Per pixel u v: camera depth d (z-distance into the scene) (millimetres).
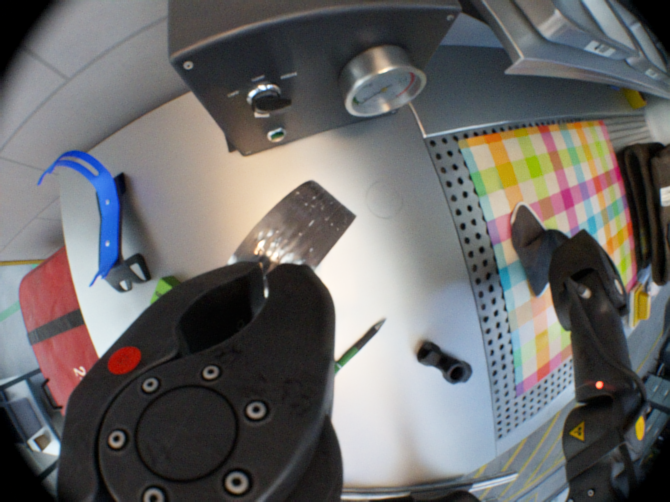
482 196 314
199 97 146
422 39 153
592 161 347
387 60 152
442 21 133
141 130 266
